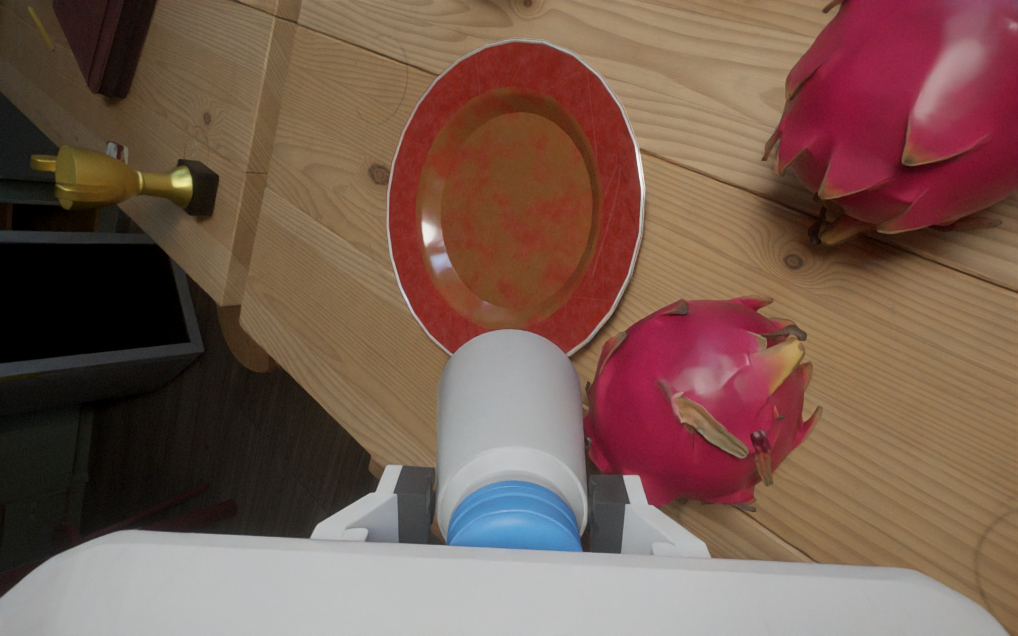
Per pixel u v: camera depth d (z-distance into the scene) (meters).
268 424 2.043
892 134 0.197
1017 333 0.250
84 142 0.912
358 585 0.128
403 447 0.493
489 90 0.396
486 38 0.416
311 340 0.566
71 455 3.070
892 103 0.195
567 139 0.375
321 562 0.134
